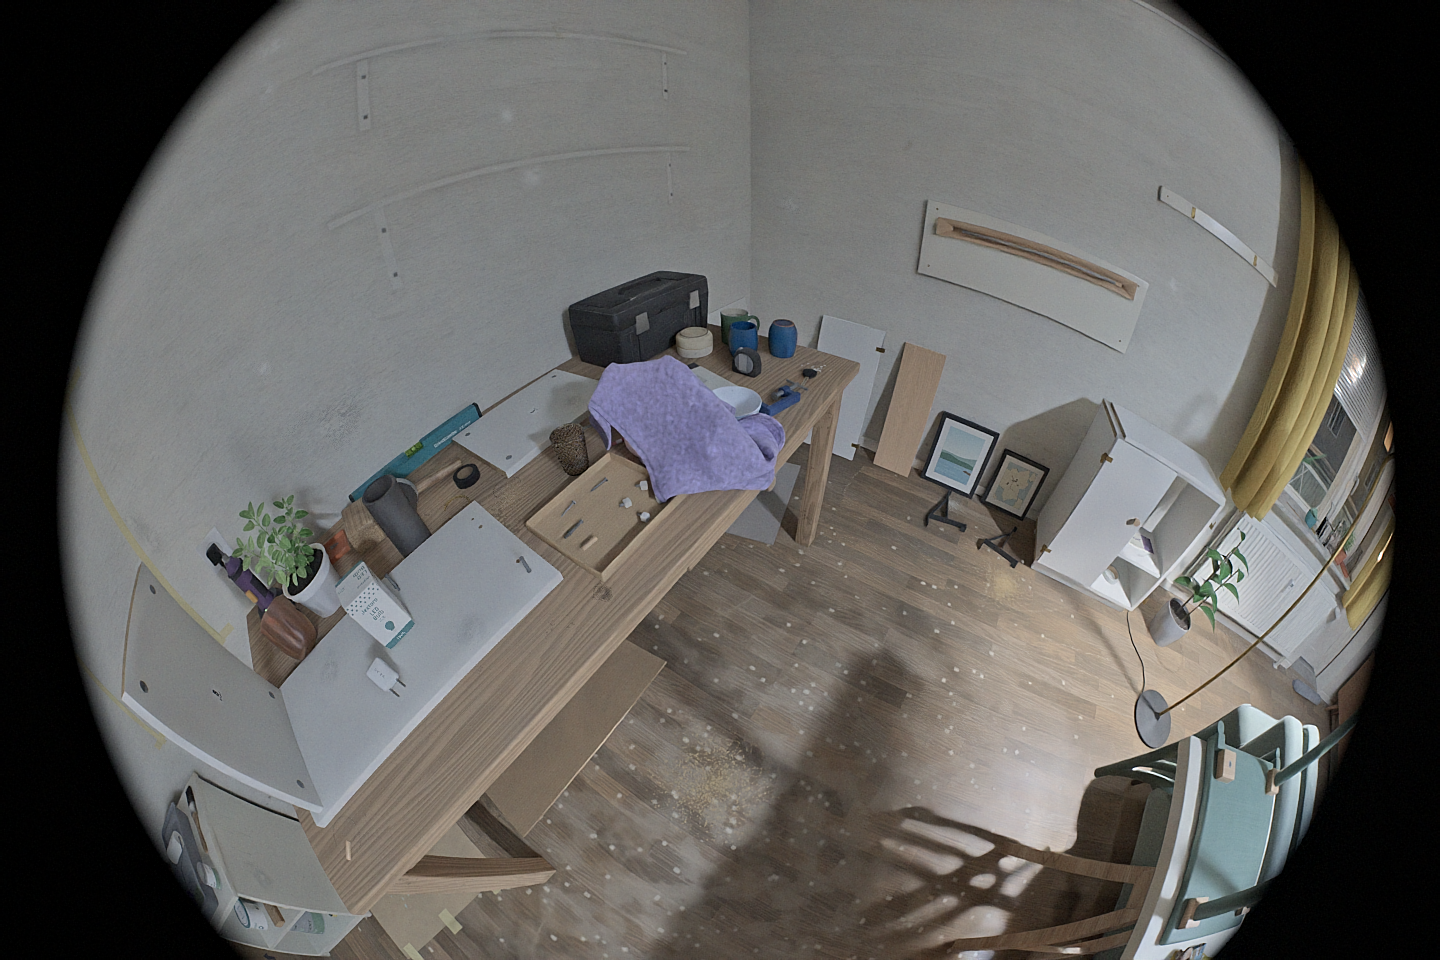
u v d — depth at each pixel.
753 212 1.567
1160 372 0.909
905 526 1.650
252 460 0.452
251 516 0.354
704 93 1.006
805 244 1.548
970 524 1.644
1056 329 1.140
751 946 0.619
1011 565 1.462
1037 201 0.896
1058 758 0.881
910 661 1.224
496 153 0.647
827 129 1.144
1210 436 0.833
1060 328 1.126
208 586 0.365
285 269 0.379
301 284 0.429
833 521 1.681
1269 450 0.490
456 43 0.357
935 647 1.251
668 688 1.195
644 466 0.776
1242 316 0.499
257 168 0.189
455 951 0.466
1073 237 0.889
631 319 0.976
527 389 0.988
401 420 0.779
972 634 1.270
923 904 0.651
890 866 0.759
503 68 0.497
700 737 1.082
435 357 0.797
